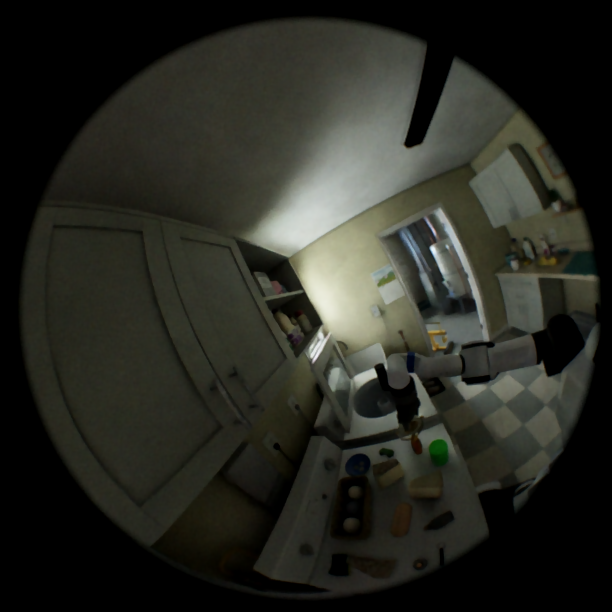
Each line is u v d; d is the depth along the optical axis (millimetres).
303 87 245
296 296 1271
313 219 1371
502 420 571
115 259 179
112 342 145
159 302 253
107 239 162
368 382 1190
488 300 1347
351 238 1790
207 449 197
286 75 183
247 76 150
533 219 559
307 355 1355
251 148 452
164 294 270
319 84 241
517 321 1039
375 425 725
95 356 109
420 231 3081
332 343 1200
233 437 256
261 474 407
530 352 159
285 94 260
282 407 811
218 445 219
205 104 188
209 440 214
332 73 195
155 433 143
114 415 100
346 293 1926
